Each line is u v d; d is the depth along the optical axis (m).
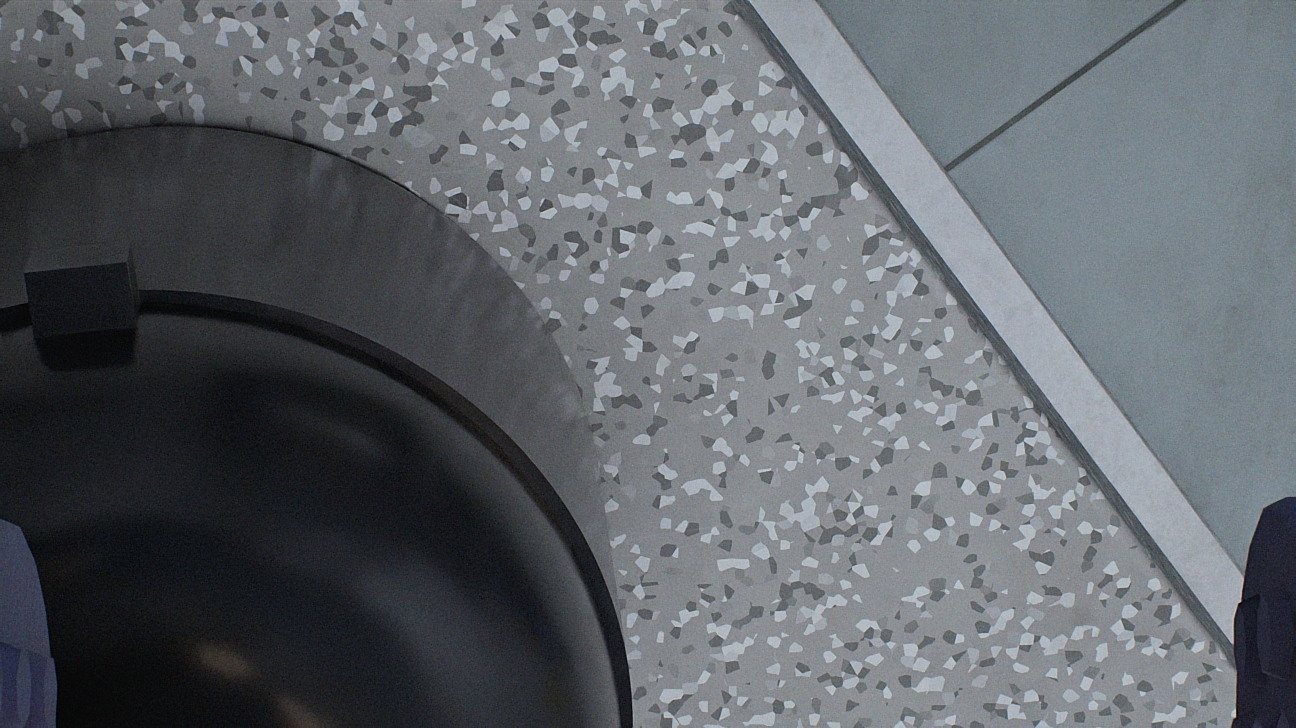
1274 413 1.567
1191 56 1.501
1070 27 1.492
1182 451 1.570
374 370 0.473
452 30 0.541
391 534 0.449
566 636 0.469
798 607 0.582
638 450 0.570
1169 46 1.498
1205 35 1.498
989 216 1.521
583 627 0.476
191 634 0.436
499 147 0.549
